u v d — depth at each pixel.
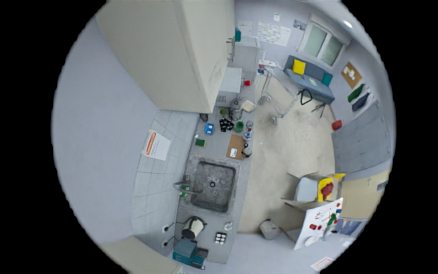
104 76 0.138
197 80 0.272
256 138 1.901
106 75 0.145
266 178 1.563
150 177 0.435
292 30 1.308
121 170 0.253
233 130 1.019
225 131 1.006
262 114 2.121
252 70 1.151
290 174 1.427
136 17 0.065
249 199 1.428
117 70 0.183
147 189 0.395
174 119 0.655
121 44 0.116
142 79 0.271
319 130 1.839
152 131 0.451
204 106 0.396
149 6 0.053
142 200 0.338
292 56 1.910
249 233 1.078
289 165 1.609
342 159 1.174
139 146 0.371
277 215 1.213
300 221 1.034
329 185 0.859
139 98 0.336
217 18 0.234
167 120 0.577
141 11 0.056
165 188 0.572
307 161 1.582
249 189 1.509
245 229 1.161
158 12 0.076
